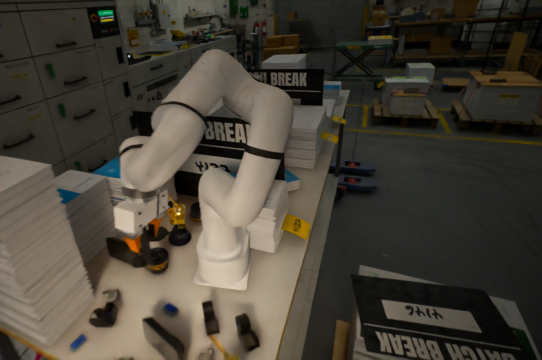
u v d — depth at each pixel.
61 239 0.640
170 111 0.529
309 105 1.418
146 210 0.600
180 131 0.516
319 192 1.072
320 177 1.161
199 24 8.535
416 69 4.785
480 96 3.315
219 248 0.722
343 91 2.171
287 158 1.247
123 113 3.218
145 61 3.538
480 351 0.896
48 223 0.607
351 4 9.196
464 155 2.988
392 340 0.941
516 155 2.906
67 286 0.668
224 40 5.264
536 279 1.705
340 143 2.334
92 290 0.739
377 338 0.950
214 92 0.568
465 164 2.838
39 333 0.632
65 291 0.665
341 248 2.029
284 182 0.885
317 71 1.344
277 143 0.548
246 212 0.578
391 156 3.095
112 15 2.915
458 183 2.577
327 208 2.100
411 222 2.196
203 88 0.558
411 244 2.007
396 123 3.851
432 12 6.343
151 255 0.602
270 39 8.176
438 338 0.936
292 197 1.060
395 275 1.155
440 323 0.977
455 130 3.517
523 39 4.232
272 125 0.534
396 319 1.000
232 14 10.201
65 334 0.669
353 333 1.099
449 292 1.072
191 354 0.606
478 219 2.167
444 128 3.592
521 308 1.564
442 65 6.436
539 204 2.259
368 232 2.142
